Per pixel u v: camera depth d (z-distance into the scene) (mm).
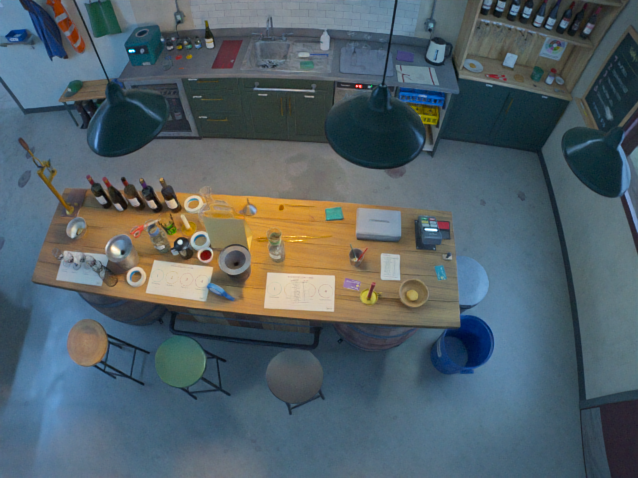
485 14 2675
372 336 2323
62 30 2982
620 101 2384
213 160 3765
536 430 2560
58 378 2695
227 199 2360
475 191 3631
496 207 3549
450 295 2082
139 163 3756
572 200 3173
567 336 2930
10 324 2886
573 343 2897
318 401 2731
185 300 2051
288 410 2517
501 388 2749
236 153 3807
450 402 2714
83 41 3273
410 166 3754
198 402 2699
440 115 3433
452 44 3232
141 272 2096
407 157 1219
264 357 2883
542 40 2964
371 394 2757
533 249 3338
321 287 2099
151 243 2212
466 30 2891
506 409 2664
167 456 2478
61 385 2669
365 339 2402
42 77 3698
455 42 3207
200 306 2038
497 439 2551
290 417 2670
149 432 2558
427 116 3414
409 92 3347
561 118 3345
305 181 3650
